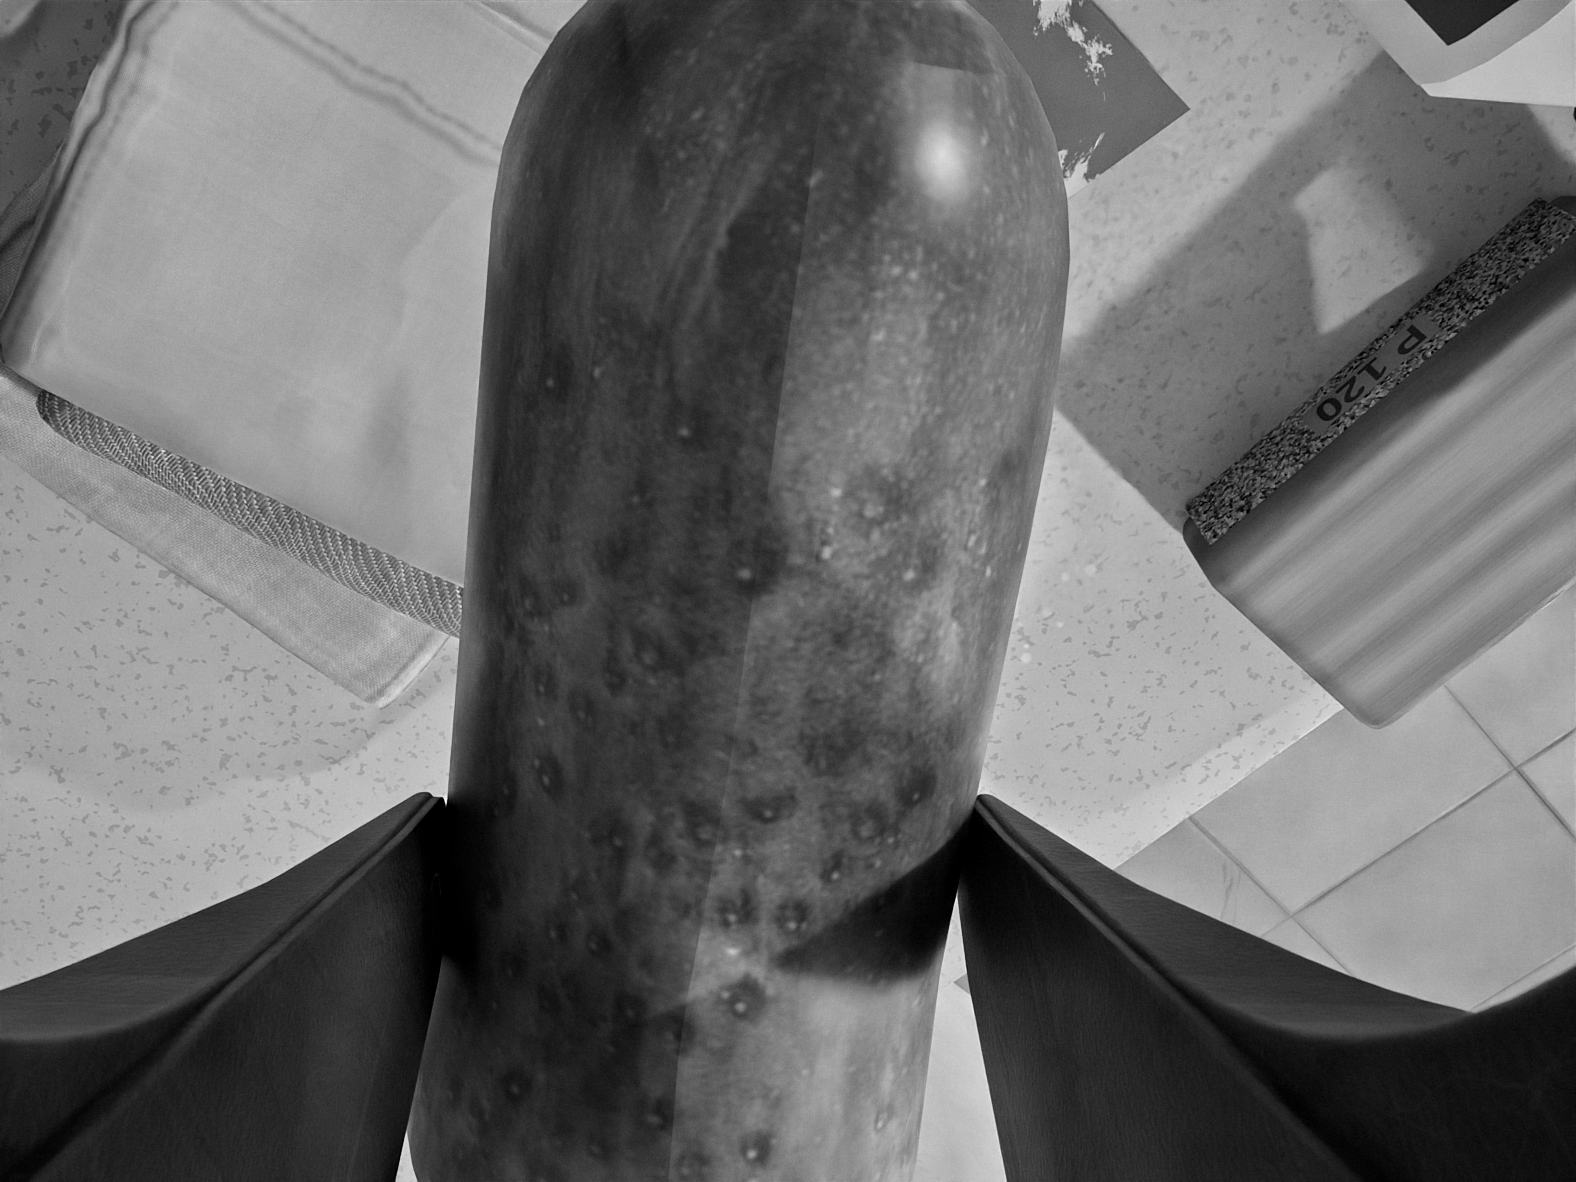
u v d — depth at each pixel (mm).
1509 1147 58
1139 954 101
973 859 150
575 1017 138
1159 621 342
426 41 247
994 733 354
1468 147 291
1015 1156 135
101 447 275
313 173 250
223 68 238
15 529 311
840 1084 144
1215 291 303
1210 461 322
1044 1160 125
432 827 147
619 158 117
